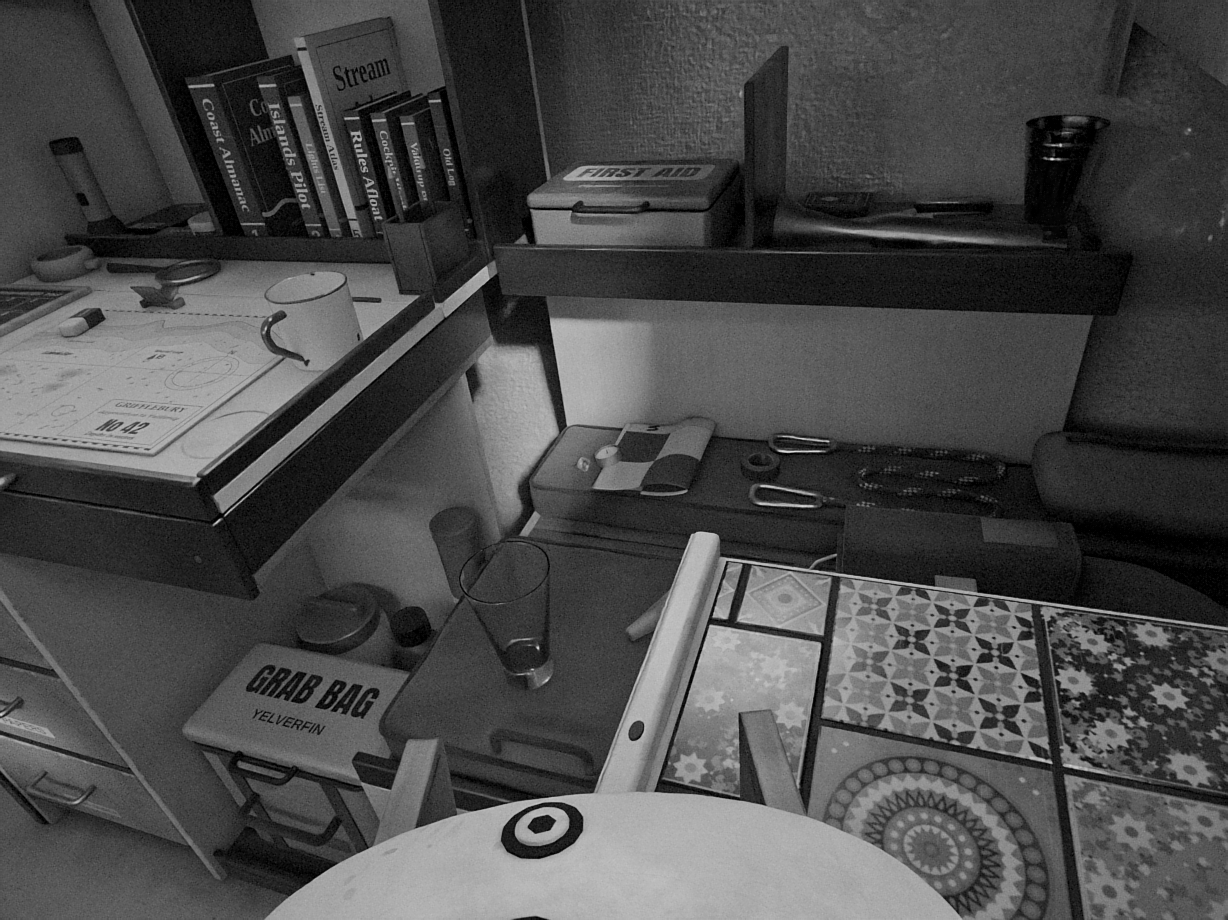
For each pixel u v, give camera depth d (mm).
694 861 60
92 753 1059
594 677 841
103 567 747
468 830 65
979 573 805
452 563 1110
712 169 1031
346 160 1051
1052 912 283
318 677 1107
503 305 1455
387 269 1064
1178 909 280
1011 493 1020
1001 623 395
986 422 1067
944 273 877
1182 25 738
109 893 1213
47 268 1151
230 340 904
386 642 1269
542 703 818
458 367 991
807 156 1171
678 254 963
